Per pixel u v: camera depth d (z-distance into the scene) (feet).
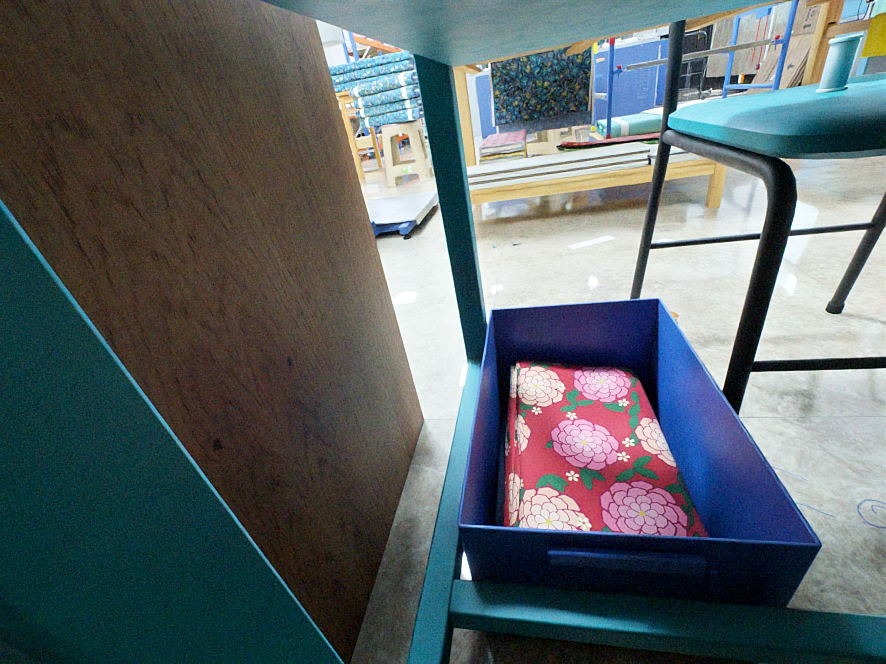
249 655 0.356
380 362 1.816
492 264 4.527
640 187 6.428
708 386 1.463
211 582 0.321
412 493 1.986
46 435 0.220
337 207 1.497
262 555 0.388
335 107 1.526
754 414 2.070
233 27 1.009
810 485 1.693
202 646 0.309
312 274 1.302
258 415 1.018
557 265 4.199
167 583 0.284
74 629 0.228
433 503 1.916
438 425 2.380
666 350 1.922
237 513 0.931
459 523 1.103
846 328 2.550
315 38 1.407
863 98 1.205
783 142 1.117
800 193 4.933
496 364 2.245
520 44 1.202
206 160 0.900
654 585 1.096
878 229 2.298
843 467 1.739
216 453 0.881
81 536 0.234
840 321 2.621
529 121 7.223
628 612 1.034
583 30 1.146
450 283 4.243
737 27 7.670
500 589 1.132
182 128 0.842
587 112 7.000
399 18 0.594
